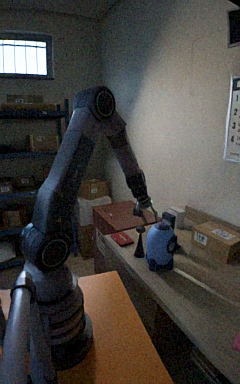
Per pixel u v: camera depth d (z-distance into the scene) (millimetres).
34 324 230
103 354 521
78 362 490
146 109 1668
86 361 500
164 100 1452
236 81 927
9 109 1705
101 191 2364
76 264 2286
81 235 2306
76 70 2227
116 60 1992
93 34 2175
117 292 757
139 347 542
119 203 1961
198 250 989
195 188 1309
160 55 1401
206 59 1064
